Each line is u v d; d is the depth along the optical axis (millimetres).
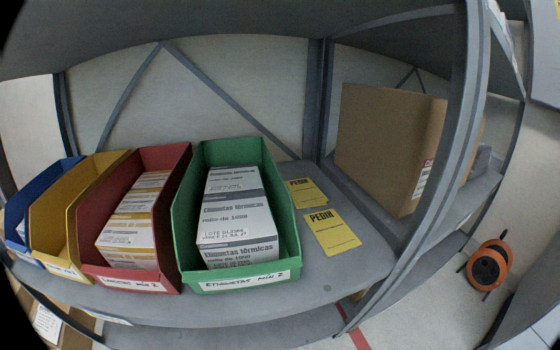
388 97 341
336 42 477
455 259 700
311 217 349
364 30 324
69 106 265
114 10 112
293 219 211
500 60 193
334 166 575
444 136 182
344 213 367
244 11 249
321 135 580
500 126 560
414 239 205
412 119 291
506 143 535
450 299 493
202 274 159
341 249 275
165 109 428
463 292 499
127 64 328
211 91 459
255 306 179
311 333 397
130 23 173
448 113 172
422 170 305
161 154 360
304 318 448
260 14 271
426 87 720
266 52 466
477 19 98
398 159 335
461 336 305
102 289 118
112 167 247
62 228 138
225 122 508
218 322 153
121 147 406
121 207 217
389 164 361
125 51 309
